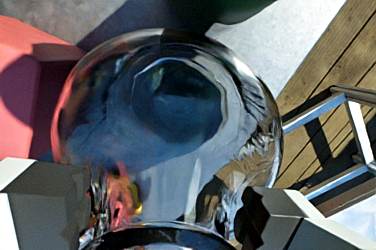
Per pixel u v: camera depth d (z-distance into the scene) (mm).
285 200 62
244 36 250
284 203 60
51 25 227
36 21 224
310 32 255
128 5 226
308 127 1142
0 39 138
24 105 149
